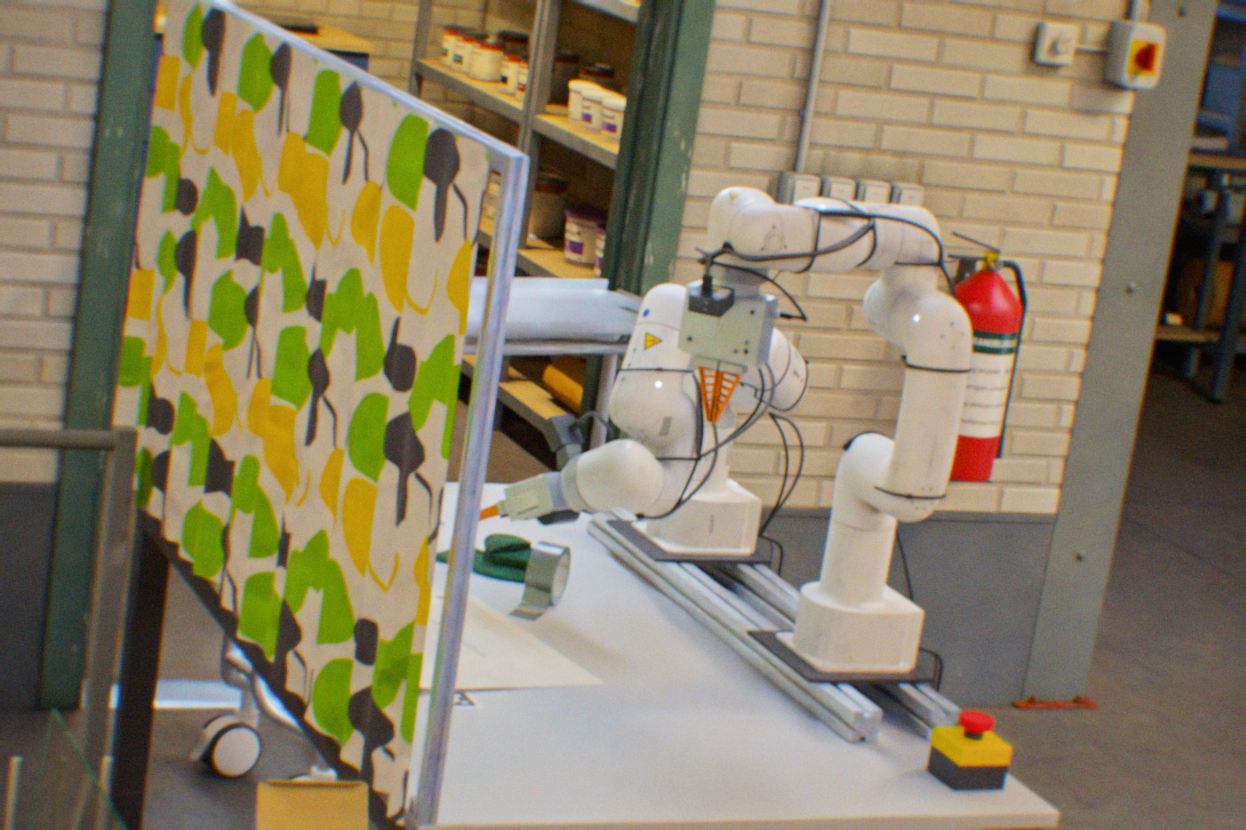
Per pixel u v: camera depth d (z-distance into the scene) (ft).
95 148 16.465
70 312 16.718
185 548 11.968
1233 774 19.474
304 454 10.438
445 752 9.425
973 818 10.368
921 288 10.991
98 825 11.433
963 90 18.749
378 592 9.743
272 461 10.869
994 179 19.035
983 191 19.039
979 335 18.705
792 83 18.240
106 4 16.301
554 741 10.463
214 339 11.724
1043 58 18.829
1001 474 19.713
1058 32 18.819
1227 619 23.385
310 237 10.634
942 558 19.702
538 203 26.295
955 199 18.960
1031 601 20.111
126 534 12.460
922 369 10.820
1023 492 19.827
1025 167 19.120
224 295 11.654
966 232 19.064
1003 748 10.606
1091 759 19.351
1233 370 34.627
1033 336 19.507
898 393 19.204
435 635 11.469
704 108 18.036
